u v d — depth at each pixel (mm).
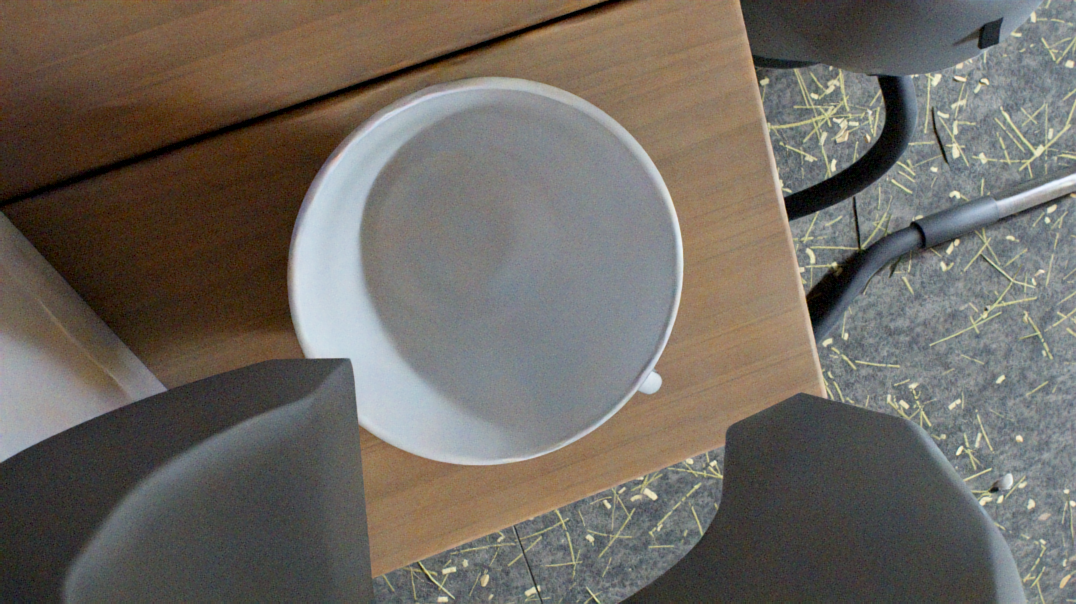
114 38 253
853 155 1272
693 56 283
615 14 275
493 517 314
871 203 1296
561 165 254
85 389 252
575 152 241
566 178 258
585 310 262
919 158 1291
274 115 269
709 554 73
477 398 254
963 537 79
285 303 282
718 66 285
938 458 101
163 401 110
